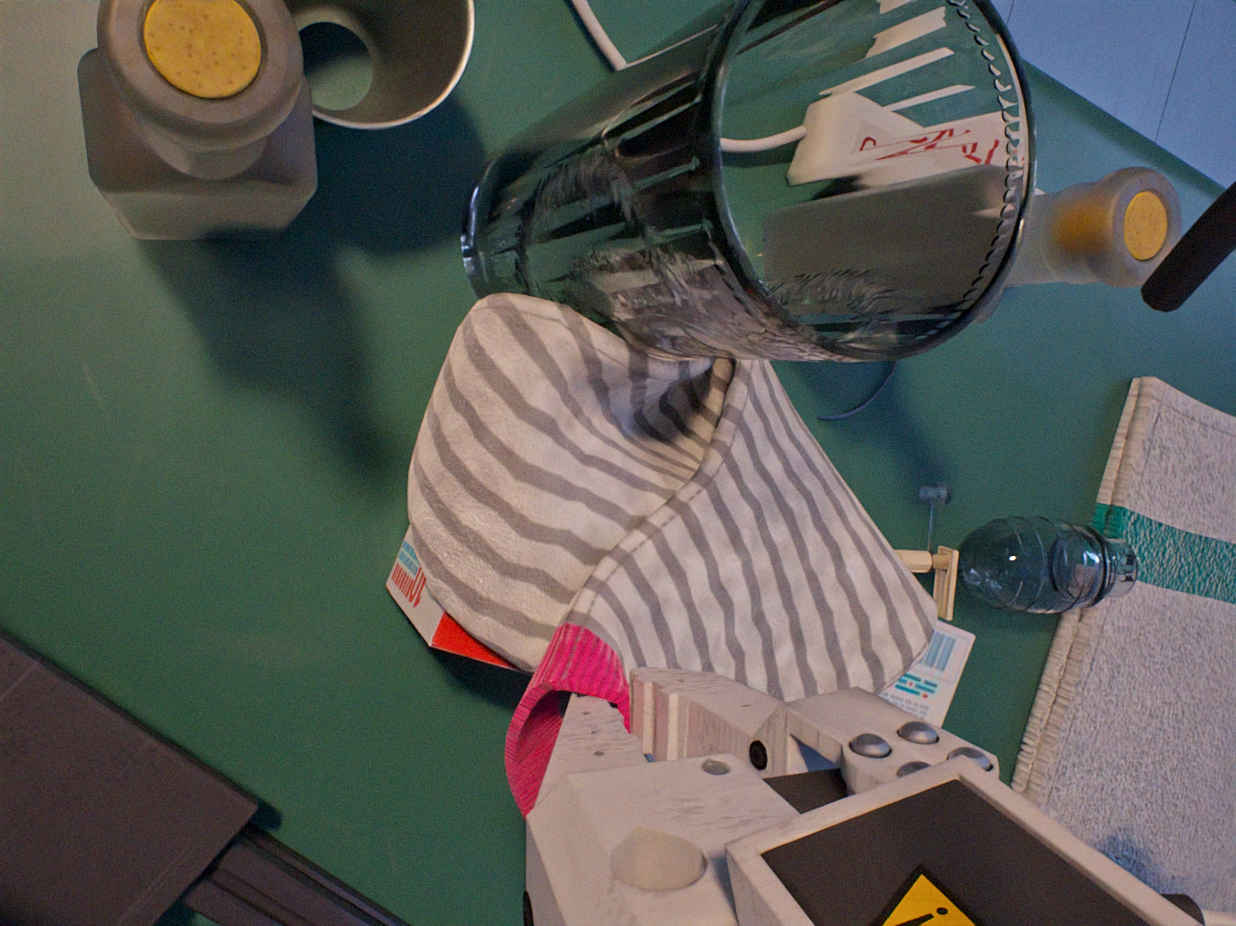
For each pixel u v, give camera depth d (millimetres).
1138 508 392
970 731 384
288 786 268
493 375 200
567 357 203
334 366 257
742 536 238
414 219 261
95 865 224
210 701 255
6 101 222
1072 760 396
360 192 254
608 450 226
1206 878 454
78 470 237
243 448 250
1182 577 414
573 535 210
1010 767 398
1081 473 389
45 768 217
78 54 226
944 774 103
